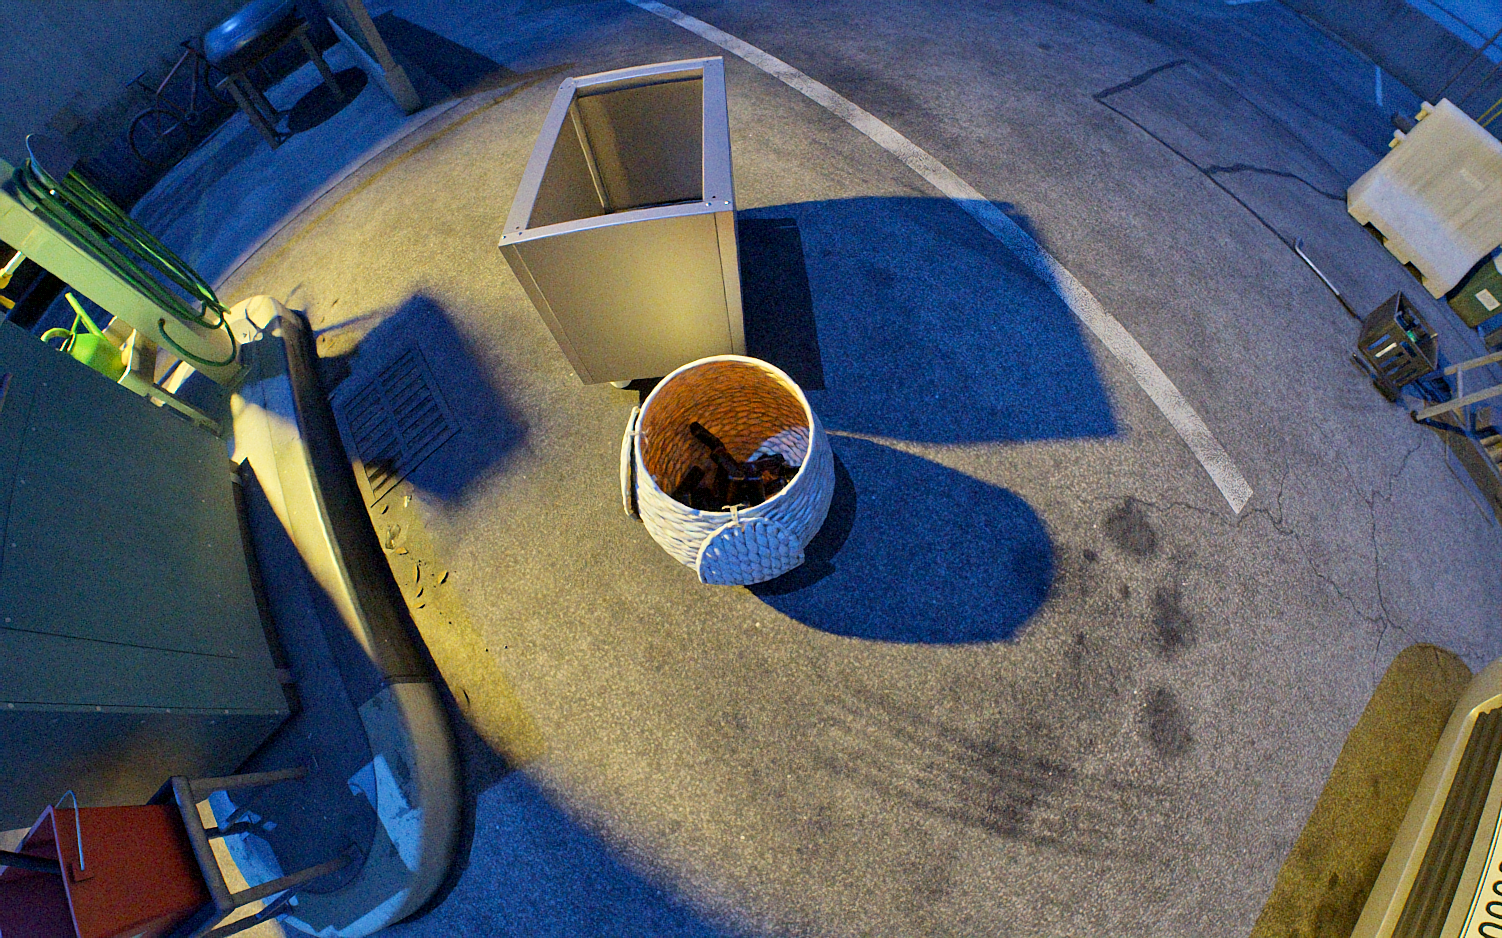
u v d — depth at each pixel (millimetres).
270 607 922
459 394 1273
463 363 1311
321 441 1178
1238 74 2203
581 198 1109
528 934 793
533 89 1936
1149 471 1096
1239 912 668
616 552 1095
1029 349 1236
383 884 705
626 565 1084
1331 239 1476
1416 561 908
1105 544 1039
